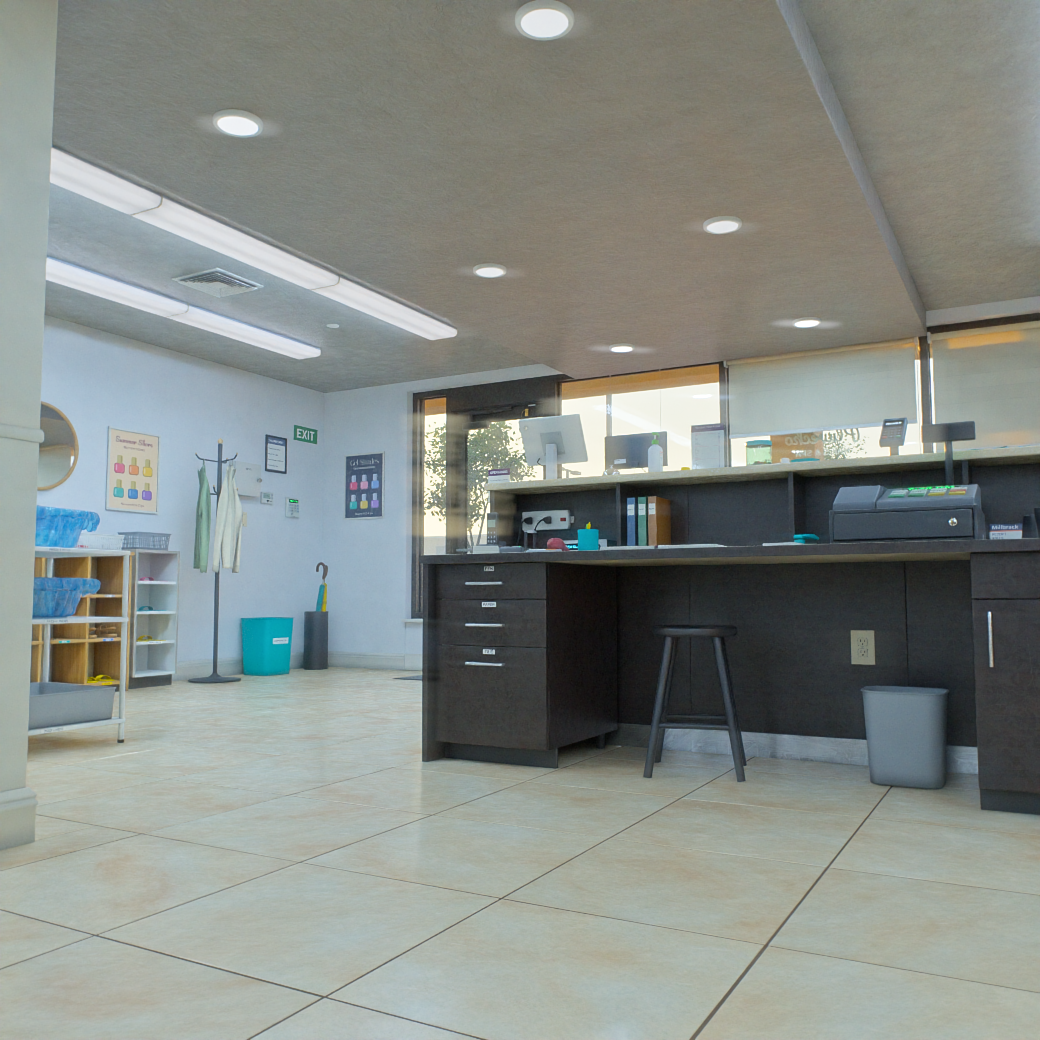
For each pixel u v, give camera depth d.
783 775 3.175
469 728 3.409
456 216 4.073
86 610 5.797
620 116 3.222
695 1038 1.290
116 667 6.075
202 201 3.908
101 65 2.899
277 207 3.972
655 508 3.619
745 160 3.550
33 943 1.641
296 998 1.419
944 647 3.257
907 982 1.471
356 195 3.856
